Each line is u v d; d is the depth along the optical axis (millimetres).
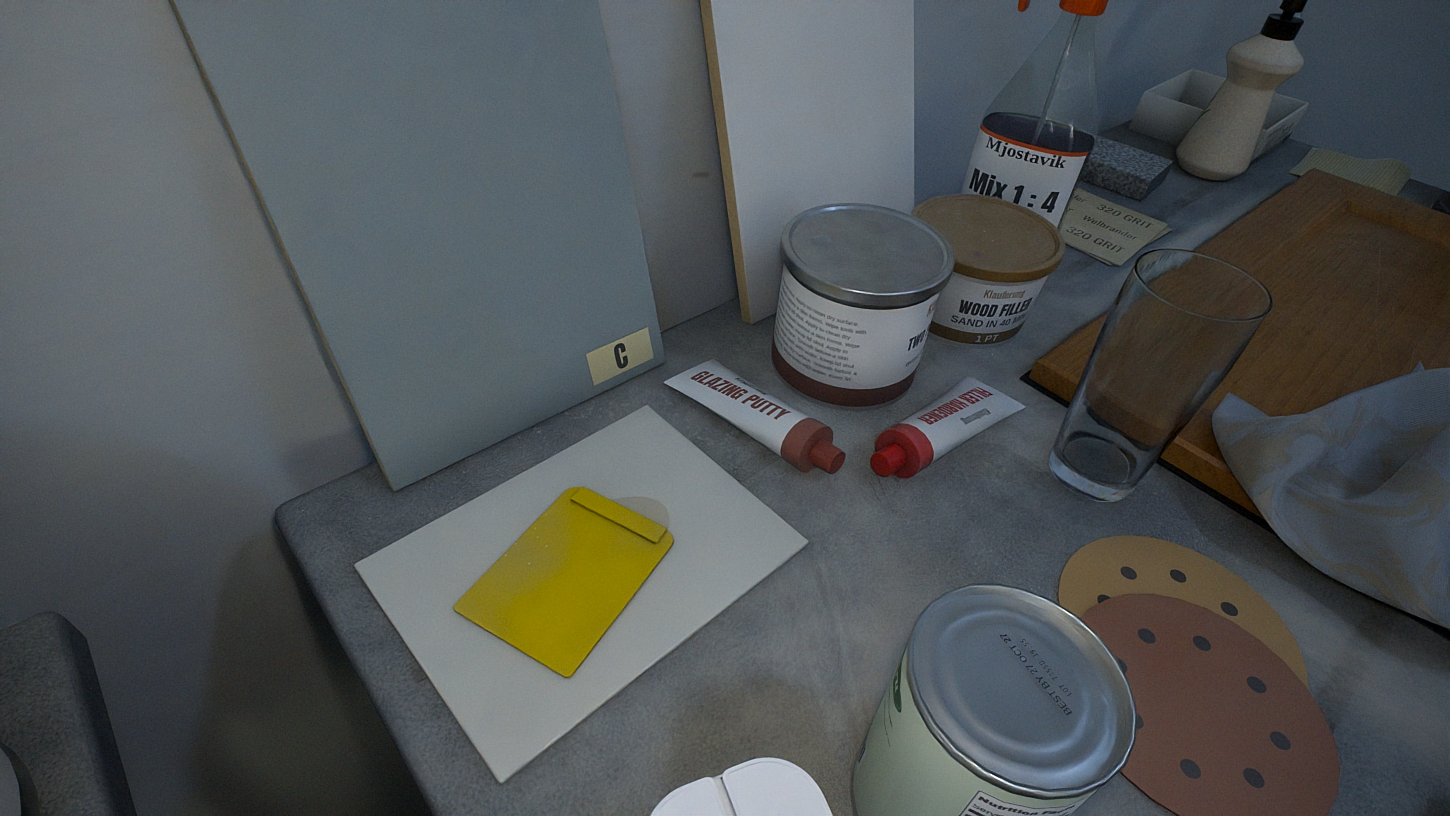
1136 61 980
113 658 475
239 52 322
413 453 434
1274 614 410
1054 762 233
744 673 369
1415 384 472
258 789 637
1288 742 356
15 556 401
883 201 625
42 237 333
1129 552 436
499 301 437
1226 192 797
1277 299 617
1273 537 452
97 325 366
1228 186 808
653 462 462
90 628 453
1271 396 518
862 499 455
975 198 591
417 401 425
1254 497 432
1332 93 1329
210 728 562
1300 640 400
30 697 341
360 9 345
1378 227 719
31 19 293
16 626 366
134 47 318
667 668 368
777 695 361
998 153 609
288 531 417
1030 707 245
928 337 579
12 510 388
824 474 468
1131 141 884
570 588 391
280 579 527
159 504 438
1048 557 431
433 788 323
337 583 392
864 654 380
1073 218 728
